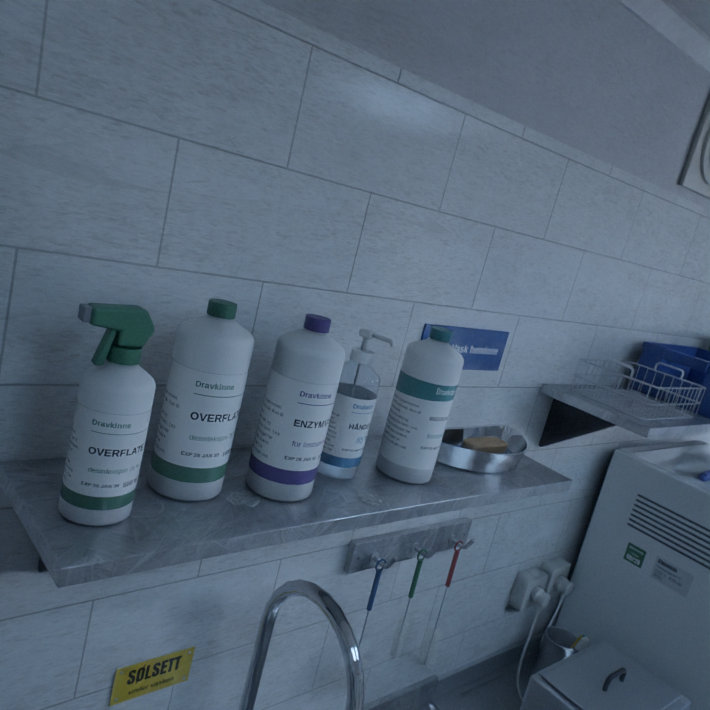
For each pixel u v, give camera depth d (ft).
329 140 2.919
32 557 2.663
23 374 2.414
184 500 2.478
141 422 2.171
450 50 3.199
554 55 3.677
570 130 3.977
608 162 4.332
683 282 5.564
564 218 4.219
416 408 3.088
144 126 2.406
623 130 4.322
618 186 4.489
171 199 2.552
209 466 2.477
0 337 2.326
